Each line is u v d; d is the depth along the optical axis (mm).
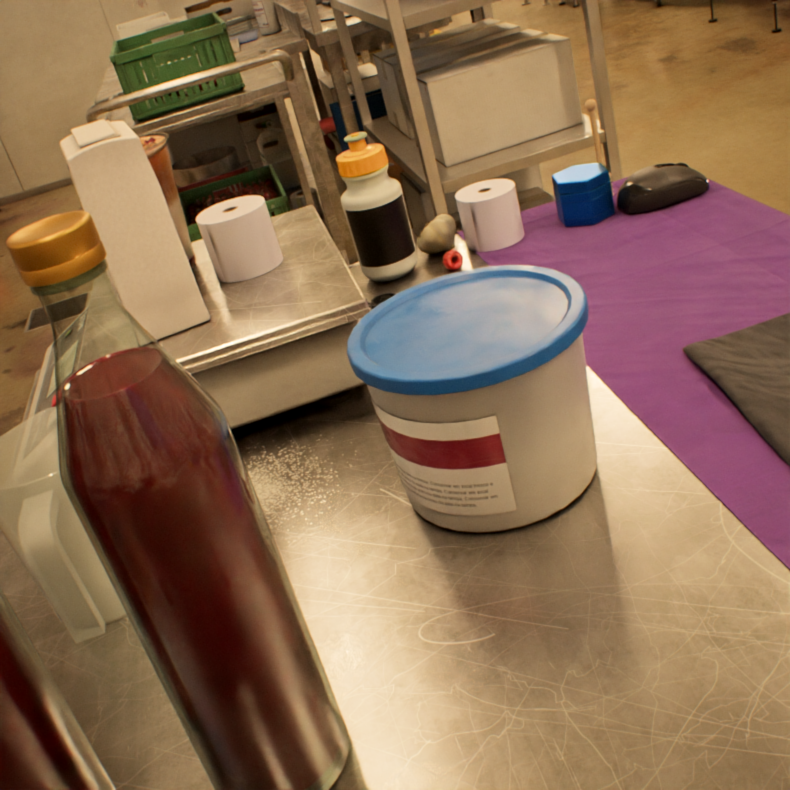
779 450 601
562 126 2508
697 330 768
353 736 495
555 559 574
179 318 785
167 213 753
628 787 429
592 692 481
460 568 589
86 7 5889
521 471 585
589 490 624
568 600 541
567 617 530
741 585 518
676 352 746
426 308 643
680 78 4796
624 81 5020
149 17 4263
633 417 684
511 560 583
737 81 4499
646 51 5481
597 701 475
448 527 621
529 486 592
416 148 2718
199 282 886
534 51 2409
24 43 5897
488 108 2441
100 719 553
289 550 649
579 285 607
